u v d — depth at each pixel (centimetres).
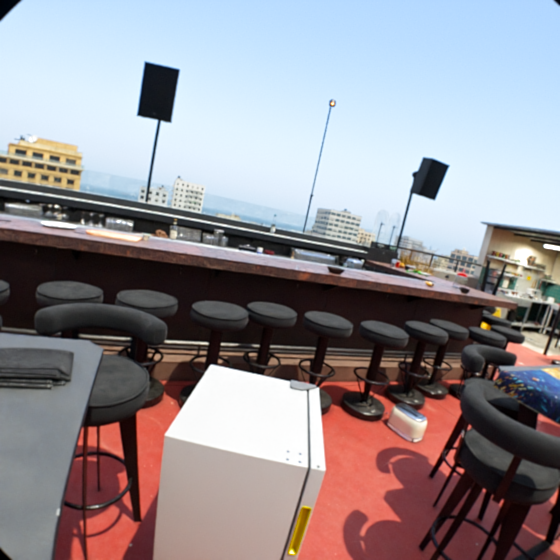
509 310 841.9
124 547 128.4
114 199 453.1
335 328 253.9
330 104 550.0
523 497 105.1
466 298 374.6
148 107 418.5
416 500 192.9
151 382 252.9
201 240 521.2
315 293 333.4
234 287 301.5
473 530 172.8
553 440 97.4
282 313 257.1
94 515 139.6
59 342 91.9
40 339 90.7
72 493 147.6
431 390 345.5
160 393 241.3
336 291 341.8
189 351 296.6
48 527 39.4
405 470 220.5
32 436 55.2
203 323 221.0
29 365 71.4
